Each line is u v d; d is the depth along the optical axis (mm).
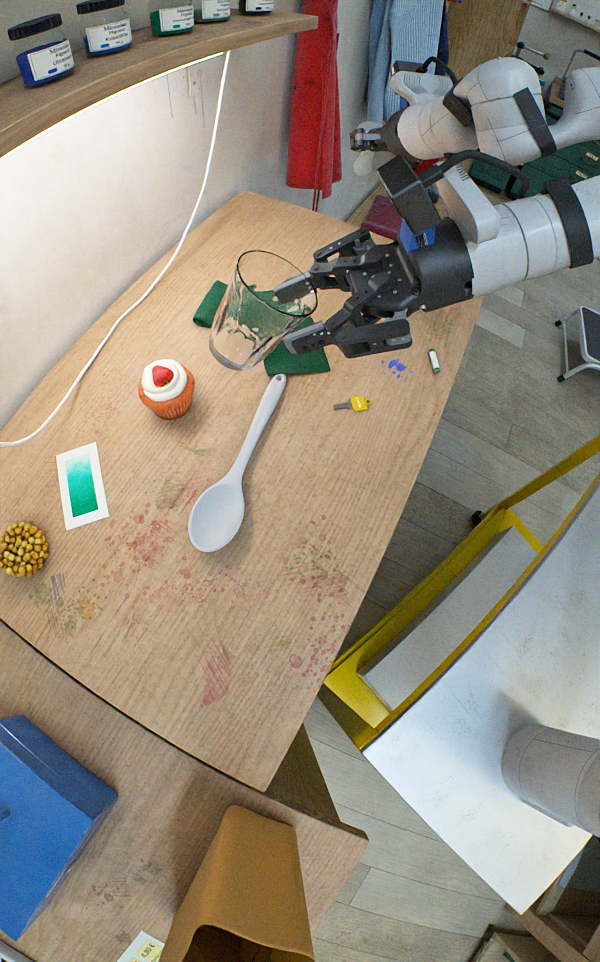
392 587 1350
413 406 556
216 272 632
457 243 270
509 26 995
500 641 444
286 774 517
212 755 375
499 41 1074
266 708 399
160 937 306
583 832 349
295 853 315
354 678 1030
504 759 384
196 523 453
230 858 267
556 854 339
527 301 1985
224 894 213
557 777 293
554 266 276
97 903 315
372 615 1309
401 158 227
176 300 602
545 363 1812
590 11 1294
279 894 237
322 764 1116
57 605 419
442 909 921
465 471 1539
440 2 648
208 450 507
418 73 339
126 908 318
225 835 307
